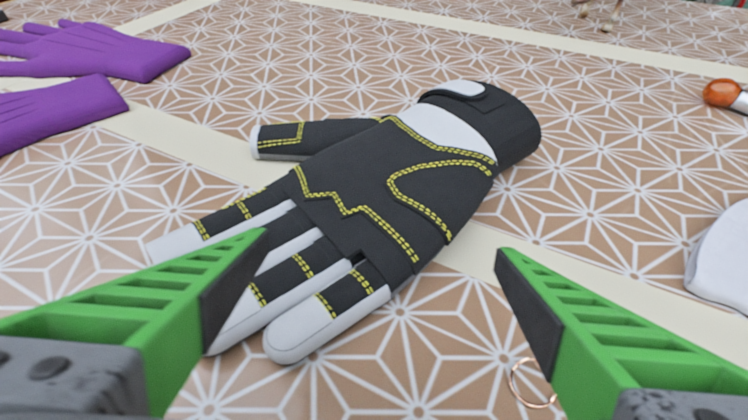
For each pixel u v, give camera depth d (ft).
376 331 0.591
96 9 1.595
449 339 0.582
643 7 1.647
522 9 1.621
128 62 1.145
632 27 1.484
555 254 0.698
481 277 0.661
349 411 0.510
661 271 0.673
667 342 0.245
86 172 0.854
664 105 1.072
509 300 0.352
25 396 0.164
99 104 0.986
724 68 1.236
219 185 0.826
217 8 1.610
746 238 0.679
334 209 0.666
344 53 1.302
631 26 1.491
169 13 1.562
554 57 1.289
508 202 0.794
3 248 0.701
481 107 0.786
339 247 0.616
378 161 0.722
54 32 1.350
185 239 0.641
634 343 0.246
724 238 0.676
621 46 1.356
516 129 0.779
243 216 0.681
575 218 0.762
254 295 0.566
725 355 0.566
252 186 0.823
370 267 0.603
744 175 0.859
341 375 0.543
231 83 1.149
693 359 0.224
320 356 0.563
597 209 0.781
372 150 0.746
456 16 1.558
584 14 1.532
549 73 1.206
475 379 0.541
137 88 1.124
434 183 0.672
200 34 1.412
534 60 1.271
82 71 1.157
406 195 0.655
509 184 0.833
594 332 0.246
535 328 0.293
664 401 0.187
